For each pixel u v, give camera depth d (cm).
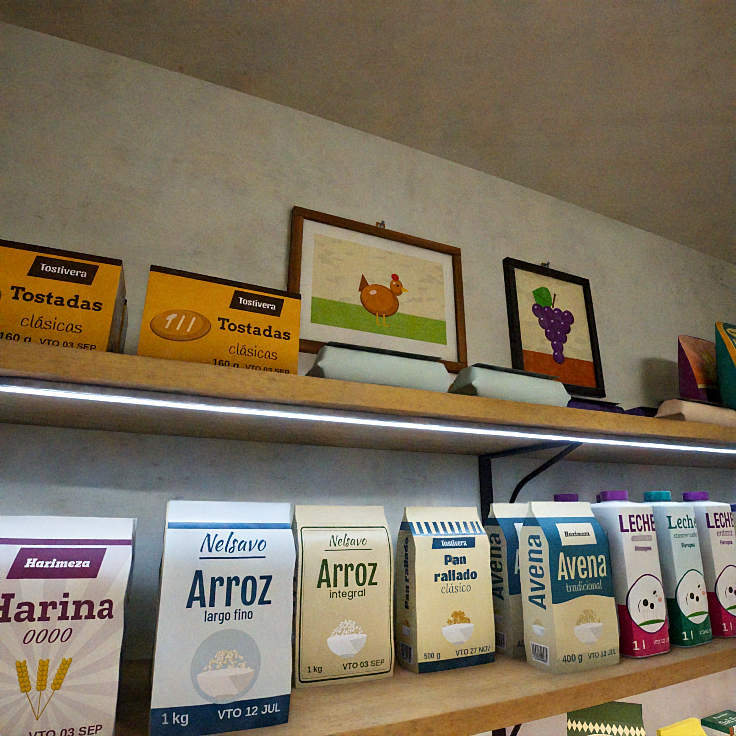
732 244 131.1
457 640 55.7
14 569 35.0
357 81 82.8
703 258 134.9
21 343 36.3
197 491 64.6
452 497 80.3
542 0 68.4
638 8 68.9
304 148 87.1
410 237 89.5
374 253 86.0
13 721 32.2
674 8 68.5
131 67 77.2
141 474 62.3
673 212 117.8
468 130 93.6
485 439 66.8
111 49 75.8
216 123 81.0
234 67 79.8
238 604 40.6
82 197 68.5
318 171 87.0
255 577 41.7
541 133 93.9
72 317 42.0
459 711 42.6
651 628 58.3
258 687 39.3
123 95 75.3
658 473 102.7
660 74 79.8
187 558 39.9
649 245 124.7
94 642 35.7
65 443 59.6
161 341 44.6
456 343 88.2
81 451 60.1
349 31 73.7
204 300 47.4
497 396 59.3
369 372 53.0
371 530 56.4
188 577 39.6
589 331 103.9
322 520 55.5
